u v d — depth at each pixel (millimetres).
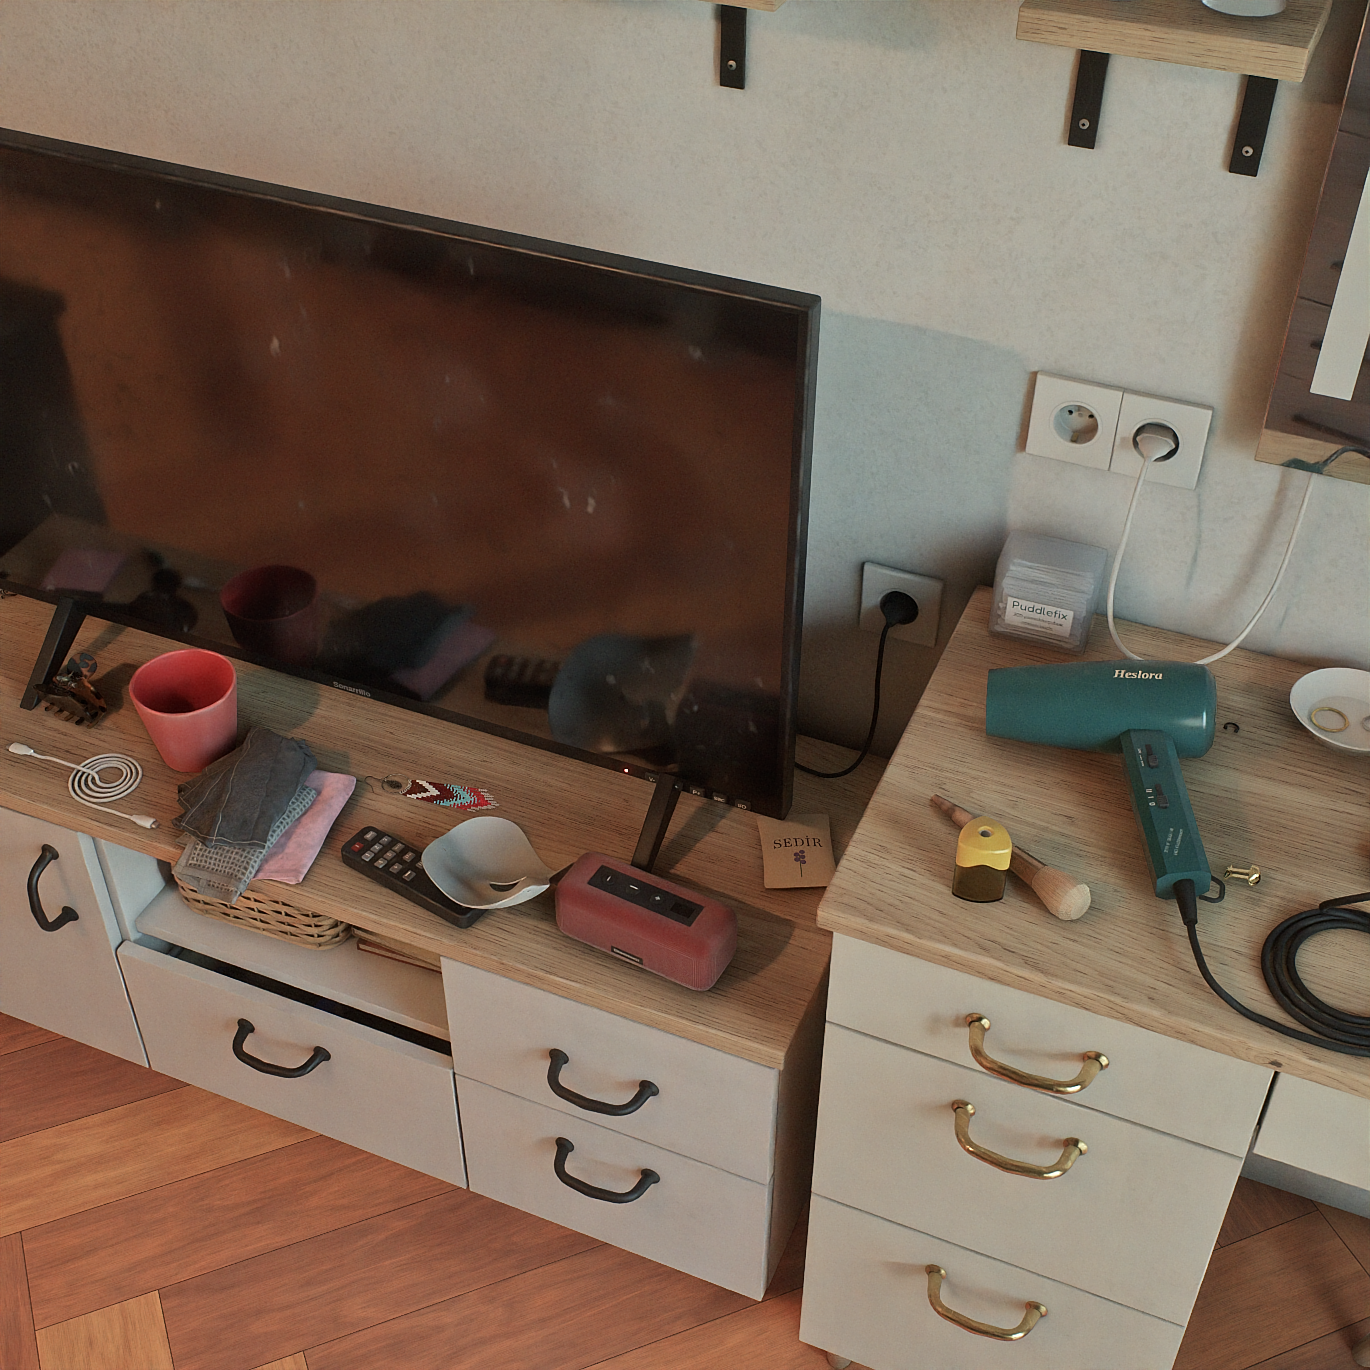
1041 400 1600
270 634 1889
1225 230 1451
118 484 1840
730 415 1483
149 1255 2050
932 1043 1496
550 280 1472
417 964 1941
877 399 1678
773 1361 1954
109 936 1973
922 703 1619
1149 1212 1518
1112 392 1568
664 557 1606
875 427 1697
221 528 1818
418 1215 2090
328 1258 2047
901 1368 1824
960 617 1794
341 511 1734
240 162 1805
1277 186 1413
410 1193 2112
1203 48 1242
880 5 1451
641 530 1598
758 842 1822
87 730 1946
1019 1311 1681
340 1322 1987
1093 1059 1421
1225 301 1487
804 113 1533
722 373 1461
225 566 1851
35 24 1802
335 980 1925
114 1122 2186
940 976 1442
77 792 1870
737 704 1682
